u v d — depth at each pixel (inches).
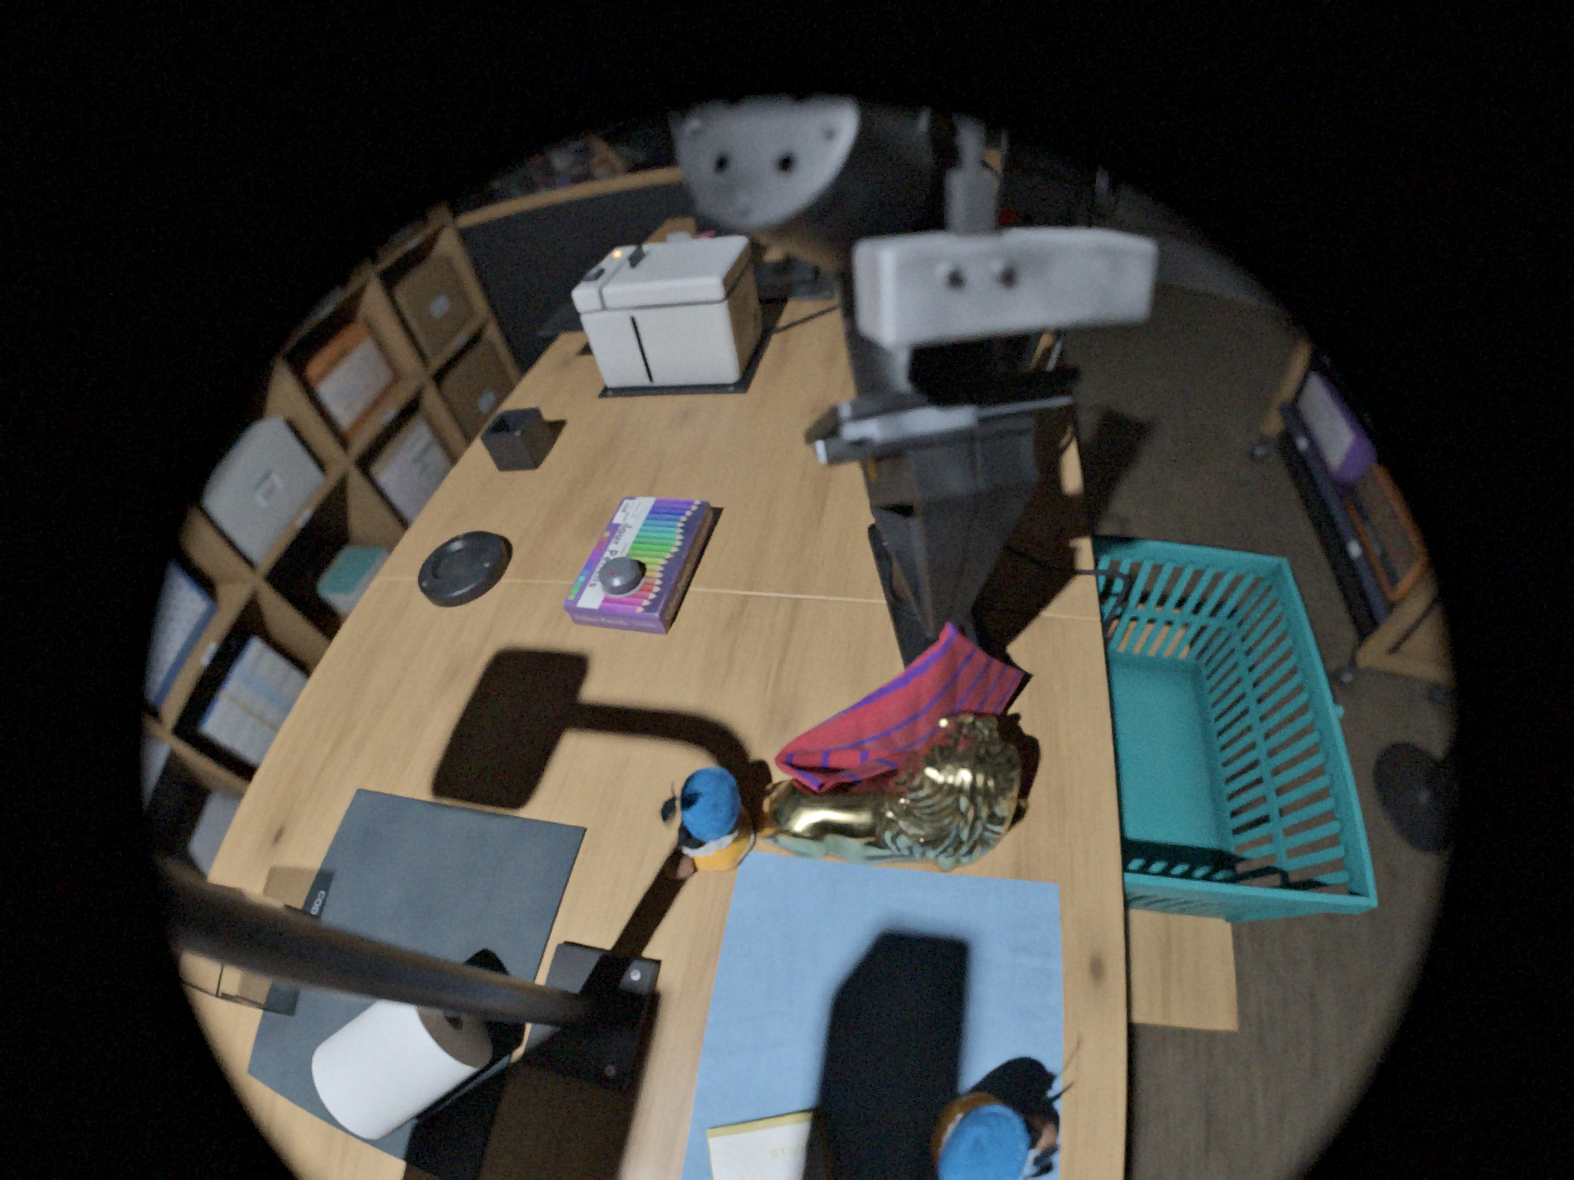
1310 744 20.91
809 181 5.20
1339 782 19.19
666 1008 14.28
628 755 17.94
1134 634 29.02
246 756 55.90
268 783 18.91
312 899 16.42
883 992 13.97
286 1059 14.06
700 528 21.37
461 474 26.67
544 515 24.18
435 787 18.08
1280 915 20.91
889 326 5.85
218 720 51.78
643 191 59.96
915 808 13.08
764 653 19.35
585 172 90.04
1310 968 43.79
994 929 14.42
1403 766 49.84
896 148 5.39
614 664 19.75
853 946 14.56
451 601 21.73
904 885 15.17
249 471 48.28
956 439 8.30
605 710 18.85
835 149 4.91
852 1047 13.44
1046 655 18.25
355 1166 12.73
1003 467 8.50
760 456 24.57
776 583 20.83
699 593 20.96
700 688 18.91
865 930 14.72
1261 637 60.09
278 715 59.29
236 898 5.34
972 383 7.86
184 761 48.00
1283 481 72.18
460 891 16.15
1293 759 52.94
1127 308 6.11
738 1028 13.88
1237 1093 40.23
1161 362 88.27
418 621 21.90
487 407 81.52
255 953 5.42
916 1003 13.77
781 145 5.11
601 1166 12.62
